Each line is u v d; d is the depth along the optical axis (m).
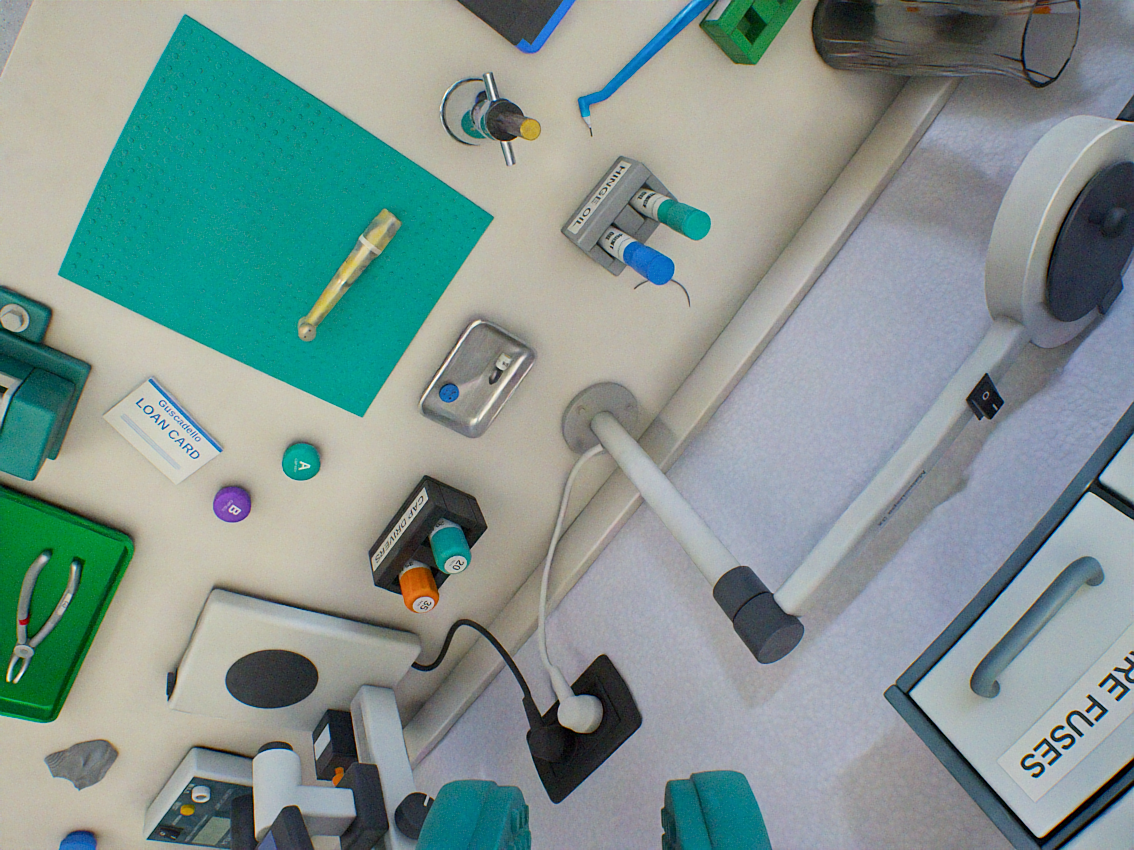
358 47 0.385
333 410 0.511
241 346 0.452
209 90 0.361
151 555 0.509
